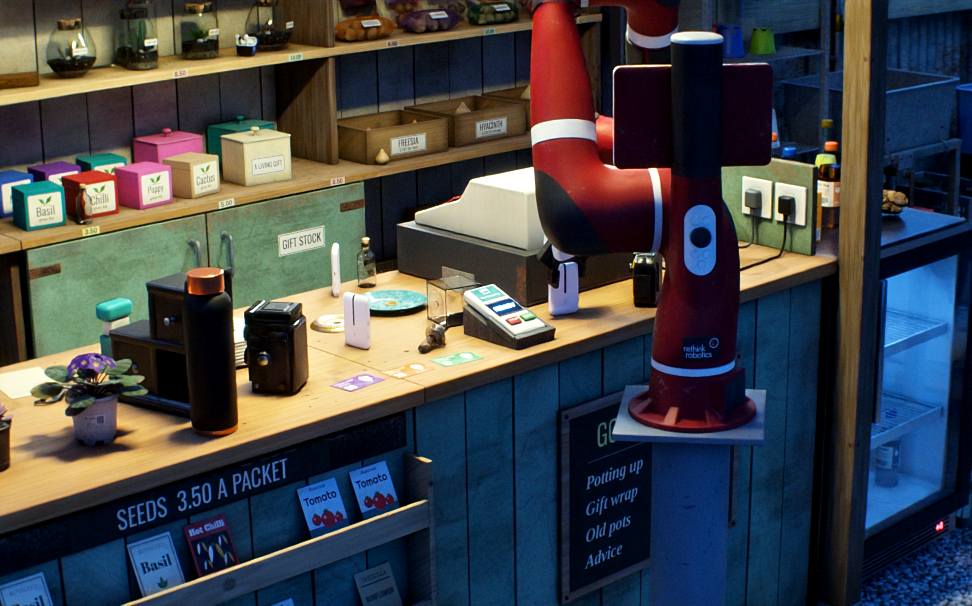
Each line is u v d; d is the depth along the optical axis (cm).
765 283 350.9
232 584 264.1
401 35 504.4
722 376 267.4
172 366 282.5
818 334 373.5
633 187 267.3
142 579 256.6
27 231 416.7
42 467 254.5
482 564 312.7
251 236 455.6
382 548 294.5
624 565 339.3
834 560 385.3
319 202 469.4
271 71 501.3
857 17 351.3
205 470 261.0
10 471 252.8
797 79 665.6
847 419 374.8
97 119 463.7
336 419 277.5
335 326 321.6
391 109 536.1
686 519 273.1
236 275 454.6
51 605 246.2
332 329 321.0
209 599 261.5
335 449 280.8
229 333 264.6
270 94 502.7
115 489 249.9
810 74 704.1
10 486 246.9
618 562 337.7
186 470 258.4
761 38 602.6
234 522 270.6
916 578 422.7
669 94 261.8
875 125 357.1
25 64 444.4
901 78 688.7
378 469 289.2
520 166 579.9
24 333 418.2
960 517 450.6
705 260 262.7
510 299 318.8
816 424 395.3
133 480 251.9
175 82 478.9
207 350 263.0
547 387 315.4
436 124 500.9
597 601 338.0
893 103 638.2
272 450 269.5
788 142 632.8
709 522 273.7
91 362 260.8
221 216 447.5
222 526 267.8
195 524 264.9
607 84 599.4
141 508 255.8
